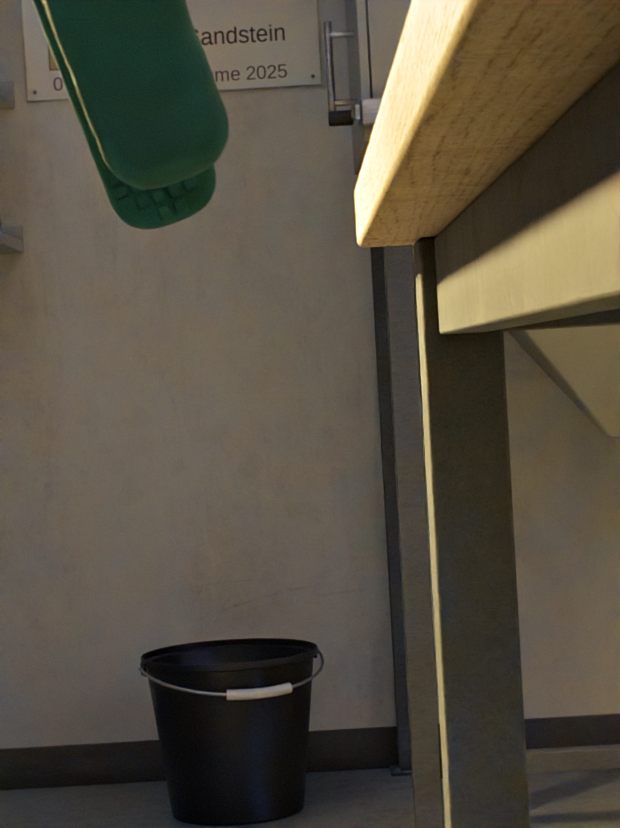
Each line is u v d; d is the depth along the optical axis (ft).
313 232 11.497
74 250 11.501
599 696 11.577
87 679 11.575
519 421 11.529
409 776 11.314
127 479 11.540
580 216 2.030
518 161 2.554
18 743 11.587
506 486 4.198
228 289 11.507
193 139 1.124
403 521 9.673
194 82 1.125
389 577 11.361
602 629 11.565
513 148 2.475
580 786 10.804
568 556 11.552
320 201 11.491
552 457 11.535
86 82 1.121
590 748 9.748
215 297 11.508
